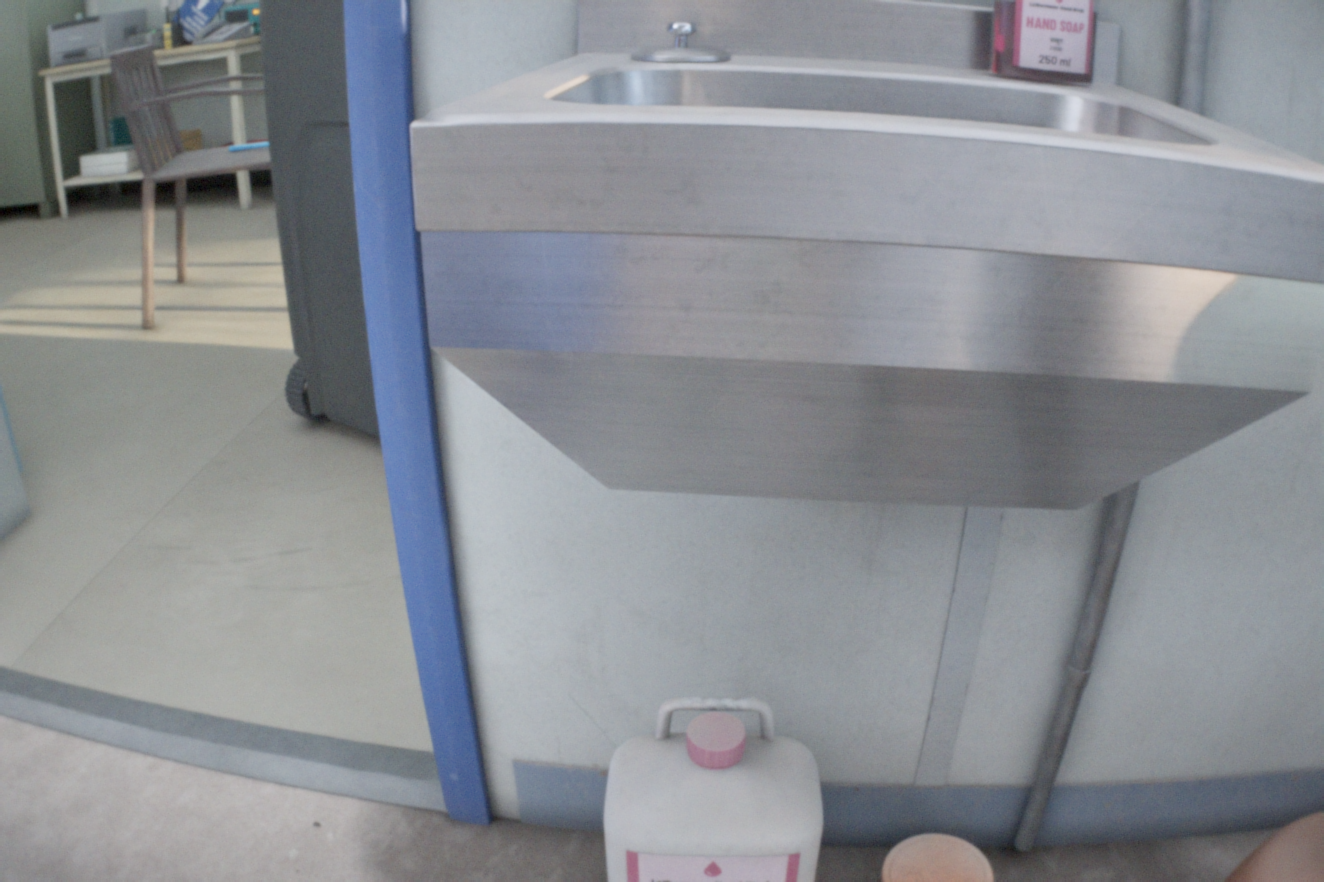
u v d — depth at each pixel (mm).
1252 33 635
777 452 524
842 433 487
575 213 385
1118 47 643
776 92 603
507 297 404
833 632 895
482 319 409
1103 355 390
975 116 595
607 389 452
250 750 1110
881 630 890
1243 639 864
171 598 1394
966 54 659
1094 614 832
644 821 765
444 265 401
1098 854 976
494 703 972
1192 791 950
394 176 736
